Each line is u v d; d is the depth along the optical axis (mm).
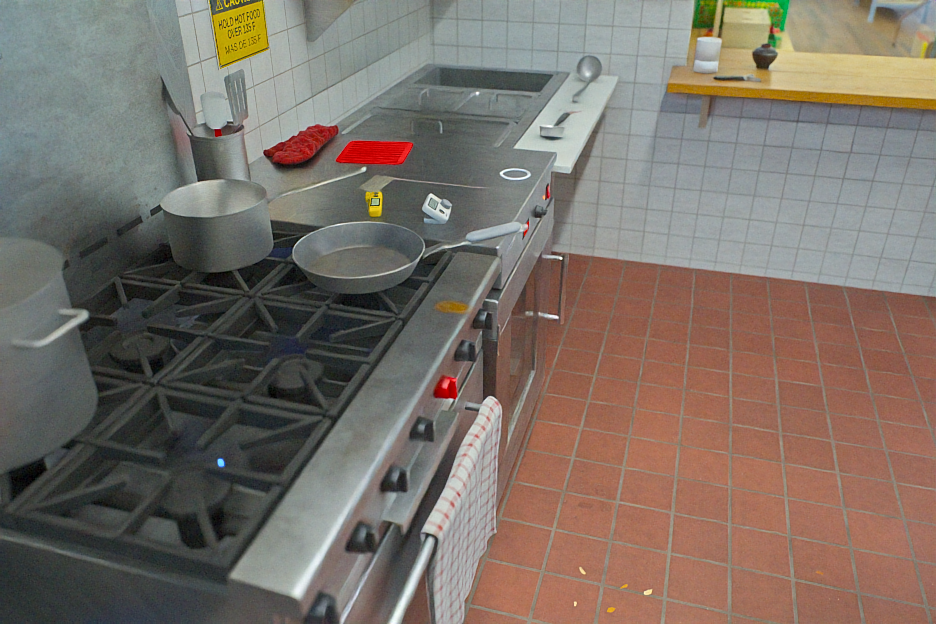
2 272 1018
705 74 3048
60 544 986
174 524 1263
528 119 2630
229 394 1205
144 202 1659
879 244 3307
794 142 3206
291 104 2341
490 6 3288
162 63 1748
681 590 2002
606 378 2827
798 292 3385
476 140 2450
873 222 3271
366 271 1546
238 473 1040
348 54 2667
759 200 3361
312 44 2414
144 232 1673
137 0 1554
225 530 1105
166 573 944
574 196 3593
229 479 1050
